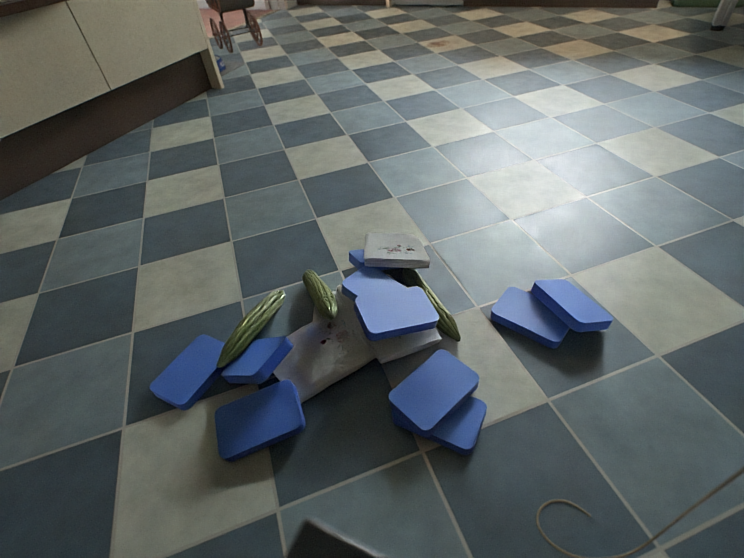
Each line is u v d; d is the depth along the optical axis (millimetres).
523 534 477
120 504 535
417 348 648
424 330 665
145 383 669
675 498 492
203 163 1216
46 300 832
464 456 546
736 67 1434
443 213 944
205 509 523
